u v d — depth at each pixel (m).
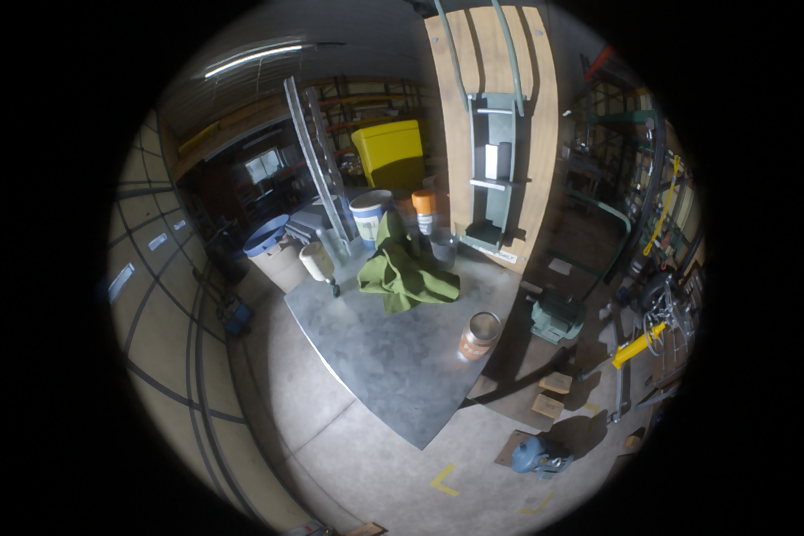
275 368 1.036
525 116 0.192
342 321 0.435
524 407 0.521
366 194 0.627
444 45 0.152
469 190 0.400
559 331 0.595
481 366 0.298
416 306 0.437
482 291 0.433
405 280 0.452
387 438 0.668
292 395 0.873
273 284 1.843
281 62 1.375
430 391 0.282
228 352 1.106
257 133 2.756
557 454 0.227
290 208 3.942
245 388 0.844
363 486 0.388
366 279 0.513
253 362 1.060
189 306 0.801
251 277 2.074
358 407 0.831
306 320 0.450
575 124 4.209
